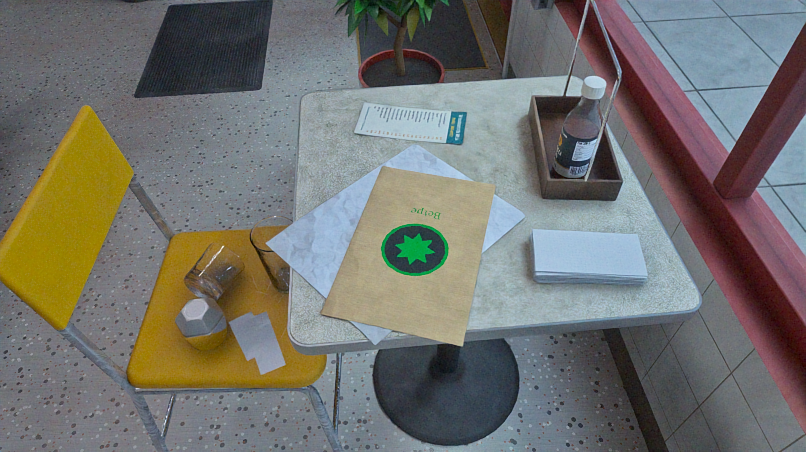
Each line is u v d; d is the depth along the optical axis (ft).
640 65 4.708
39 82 8.135
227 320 3.543
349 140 3.406
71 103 7.780
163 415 4.752
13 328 5.343
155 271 5.789
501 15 8.060
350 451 4.535
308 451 4.538
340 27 9.125
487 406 4.712
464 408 4.692
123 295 5.589
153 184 6.667
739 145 3.440
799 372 3.030
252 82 8.062
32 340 5.253
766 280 3.272
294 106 7.687
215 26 9.136
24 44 8.854
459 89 3.756
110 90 7.983
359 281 2.680
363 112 3.576
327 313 2.559
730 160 3.537
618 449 4.527
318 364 3.340
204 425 4.690
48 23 9.300
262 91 7.933
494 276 2.705
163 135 7.288
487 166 3.237
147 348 3.414
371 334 2.488
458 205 3.015
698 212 3.833
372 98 3.696
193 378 3.286
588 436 4.600
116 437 4.629
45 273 2.711
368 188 3.114
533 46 6.685
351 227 2.920
